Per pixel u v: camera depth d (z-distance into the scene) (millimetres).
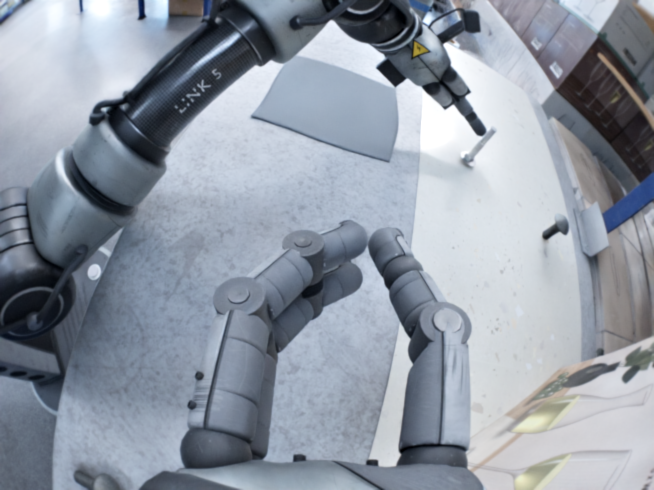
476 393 233
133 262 216
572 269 337
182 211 244
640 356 132
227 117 298
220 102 306
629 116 456
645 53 253
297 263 110
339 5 155
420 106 387
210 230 243
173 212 242
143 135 164
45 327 169
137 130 160
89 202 157
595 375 176
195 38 152
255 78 336
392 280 125
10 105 1112
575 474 76
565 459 97
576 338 289
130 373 181
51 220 140
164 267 221
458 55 529
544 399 205
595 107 516
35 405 638
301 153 298
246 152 284
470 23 212
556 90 555
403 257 128
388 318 247
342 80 369
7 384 604
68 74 1332
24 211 144
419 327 100
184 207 246
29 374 432
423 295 110
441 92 265
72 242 157
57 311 173
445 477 53
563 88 533
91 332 183
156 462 156
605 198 479
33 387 509
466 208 320
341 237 123
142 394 177
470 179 344
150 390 180
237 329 85
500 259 303
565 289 316
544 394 217
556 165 447
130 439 158
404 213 296
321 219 271
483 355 250
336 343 229
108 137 148
